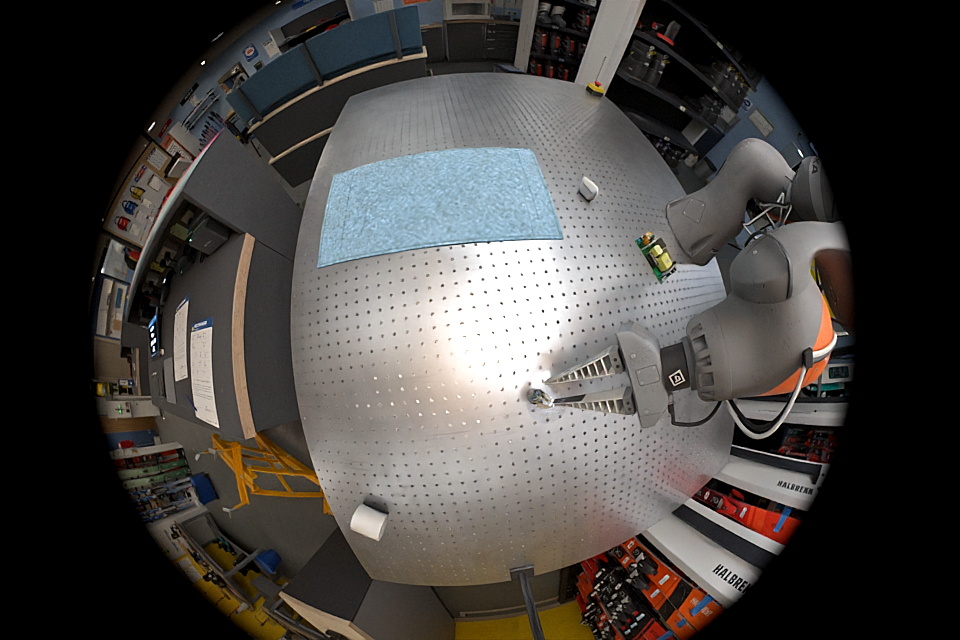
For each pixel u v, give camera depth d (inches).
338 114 35.04
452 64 71.07
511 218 16.32
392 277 15.71
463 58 68.68
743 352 3.38
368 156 17.93
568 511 12.88
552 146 18.19
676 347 6.64
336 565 18.46
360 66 23.27
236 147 8.16
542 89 21.14
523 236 16.07
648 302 15.55
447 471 13.62
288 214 20.15
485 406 14.38
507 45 57.02
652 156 19.11
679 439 13.53
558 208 16.76
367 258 15.97
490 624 24.96
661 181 18.20
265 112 21.67
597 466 13.52
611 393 9.72
